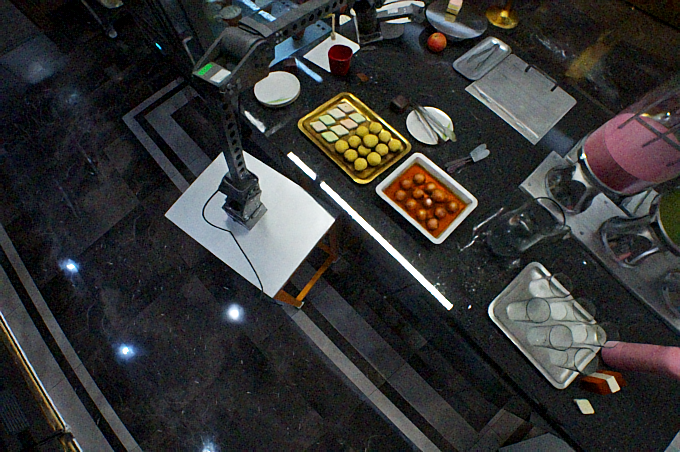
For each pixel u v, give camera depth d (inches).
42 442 55.42
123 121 81.37
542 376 30.31
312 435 60.21
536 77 40.20
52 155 78.98
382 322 66.32
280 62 41.63
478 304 32.53
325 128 37.62
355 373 63.56
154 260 70.39
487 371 41.46
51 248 71.47
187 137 79.23
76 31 92.41
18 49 90.68
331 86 40.29
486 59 40.53
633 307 32.03
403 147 37.31
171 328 66.21
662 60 86.40
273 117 39.02
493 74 40.24
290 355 64.67
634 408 29.17
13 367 60.94
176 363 64.18
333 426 60.68
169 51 47.60
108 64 87.75
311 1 23.12
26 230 72.90
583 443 28.38
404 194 34.55
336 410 61.56
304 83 40.49
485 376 44.43
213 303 67.69
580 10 92.55
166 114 81.52
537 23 90.72
